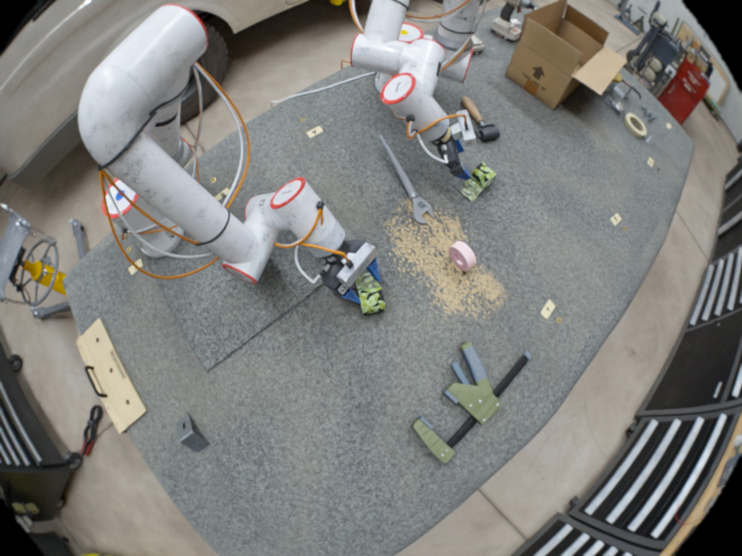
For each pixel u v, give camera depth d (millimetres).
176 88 436
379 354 774
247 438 713
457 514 1310
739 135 2089
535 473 1355
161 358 767
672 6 1752
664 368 1432
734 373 759
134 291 821
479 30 1159
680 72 1555
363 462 698
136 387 742
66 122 1280
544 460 1373
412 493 673
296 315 802
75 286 826
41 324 1579
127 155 378
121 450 1379
